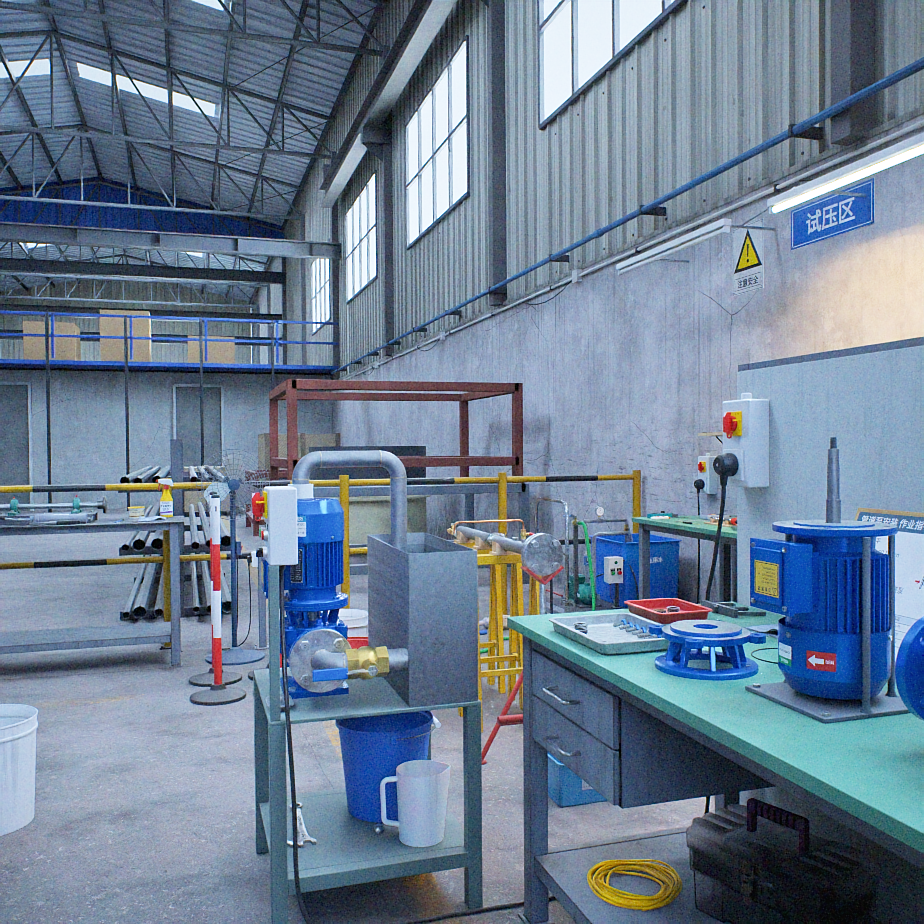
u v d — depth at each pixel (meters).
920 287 4.021
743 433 2.369
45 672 4.896
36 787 3.222
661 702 1.561
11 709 3.052
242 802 3.070
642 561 5.202
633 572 5.640
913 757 1.250
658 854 2.262
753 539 1.530
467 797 2.342
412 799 2.367
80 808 3.030
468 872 2.344
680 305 5.963
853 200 4.410
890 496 1.964
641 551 5.212
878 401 1.995
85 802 3.081
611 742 1.823
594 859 2.238
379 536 2.808
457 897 2.409
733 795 2.434
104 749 3.626
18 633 5.074
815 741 1.320
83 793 3.162
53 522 4.810
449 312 10.600
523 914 2.303
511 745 3.635
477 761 2.345
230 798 3.106
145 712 4.134
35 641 4.857
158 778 3.301
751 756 1.313
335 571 2.440
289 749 2.178
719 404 5.544
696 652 1.840
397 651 2.301
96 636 4.975
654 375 6.306
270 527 2.178
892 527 1.466
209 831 2.839
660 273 6.207
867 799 1.103
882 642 1.456
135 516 5.240
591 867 2.195
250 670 4.904
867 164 3.718
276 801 2.188
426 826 2.370
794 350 4.856
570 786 3.009
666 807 2.998
